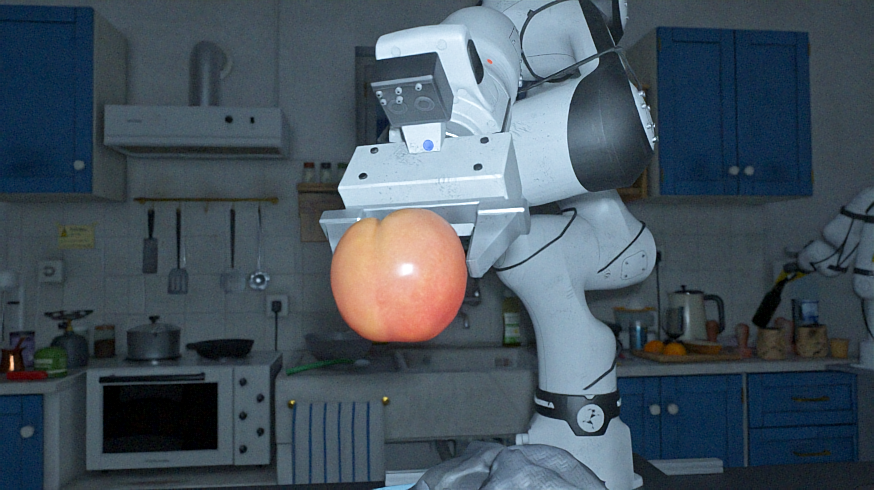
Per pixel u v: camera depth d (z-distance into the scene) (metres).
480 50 0.507
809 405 2.151
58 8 2.175
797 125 2.473
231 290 2.468
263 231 2.544
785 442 2.138
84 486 1.923
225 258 2.525
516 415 2.005
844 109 2.851
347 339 2.091
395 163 0.436
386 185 0.422
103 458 2.003
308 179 2.503
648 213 2.725
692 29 2.429
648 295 2.715
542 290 0.870
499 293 2.643
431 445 2.597
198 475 2.019
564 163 0.532
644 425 2.080
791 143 2.469
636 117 0.513
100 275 2.471
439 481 0.445
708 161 2.429
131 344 2.152
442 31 0.424
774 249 2.794
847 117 2.852
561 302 0.871
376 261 0.346
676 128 2.418
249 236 2.538
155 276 2.494
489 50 0.510
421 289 0.346
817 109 2.836
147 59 2.522
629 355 2.323
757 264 2.774
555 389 0.892
